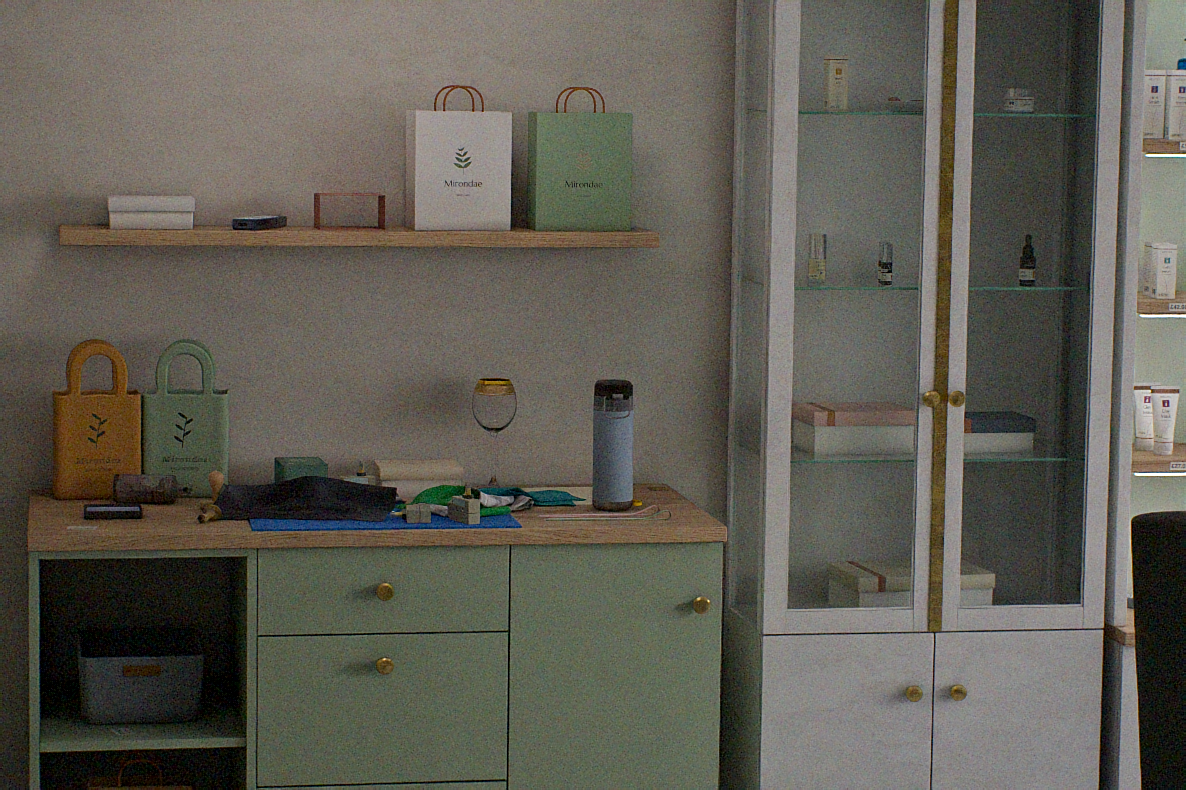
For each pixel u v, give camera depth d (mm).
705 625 5820
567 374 6325
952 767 6171
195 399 6041
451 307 6267
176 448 6049
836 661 6103
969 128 6030
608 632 5788
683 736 5836
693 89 6305
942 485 6097
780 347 6012
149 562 6195
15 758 6214
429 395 6279
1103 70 6064
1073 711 6202
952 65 6005
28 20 6057
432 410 6284
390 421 6271
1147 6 6427
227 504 5888
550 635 5769
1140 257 6486
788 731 6102
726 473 6407
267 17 6137
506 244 6069
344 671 5708
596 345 6329
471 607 5737
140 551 5617
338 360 6239
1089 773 6223
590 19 6251
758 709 6108
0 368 6122
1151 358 6515
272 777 5706
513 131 6249
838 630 6097
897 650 6123
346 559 5685
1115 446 6211
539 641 5767
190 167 6144
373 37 6179
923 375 6069
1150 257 6342
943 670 6145
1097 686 6205
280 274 6199
